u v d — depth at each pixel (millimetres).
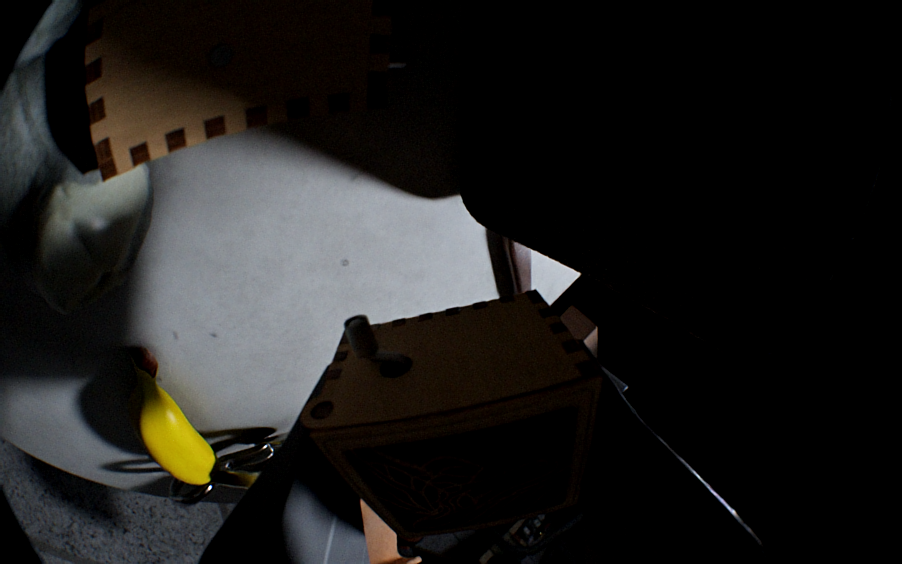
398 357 74
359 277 141
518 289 210
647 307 106
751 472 1789
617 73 71
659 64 62
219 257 94
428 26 84
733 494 1792
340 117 91
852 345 1216
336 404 65
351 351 85
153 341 89
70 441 58
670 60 59
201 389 118
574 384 58
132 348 82
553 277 257
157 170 61
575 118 89
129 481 104
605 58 71
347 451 62
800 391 1800
